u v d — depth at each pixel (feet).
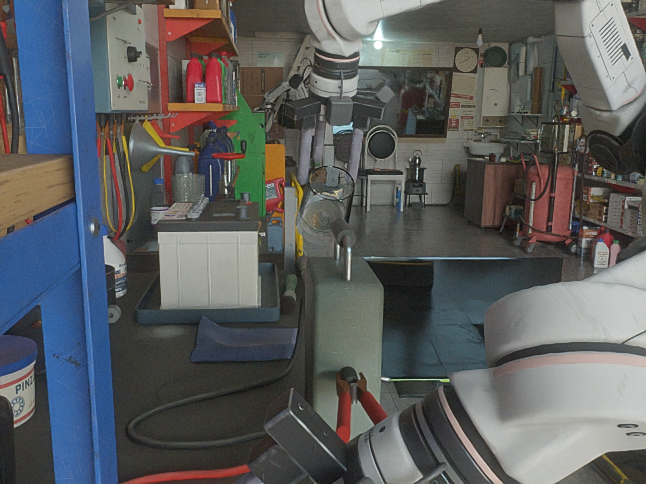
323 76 2.778
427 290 8.775
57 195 0.938
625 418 0.850
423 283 8.750
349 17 2.551
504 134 26.164
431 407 1.024
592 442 0.942
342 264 2.093
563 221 17.654
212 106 8.646
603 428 0.894
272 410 1.051
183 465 2.125
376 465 1.014
